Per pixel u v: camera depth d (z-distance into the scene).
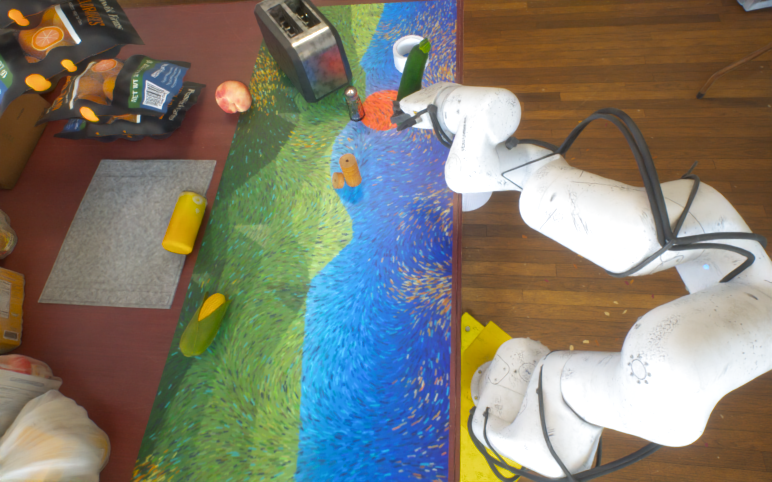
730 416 1.382
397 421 0.779
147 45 1.341
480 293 1.655
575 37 2.193
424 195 0.984
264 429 0.799
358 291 0.899
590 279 1.631
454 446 0.759
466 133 0.567
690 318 0.336
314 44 1.007
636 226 0.358
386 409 0.790
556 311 1.592
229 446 0.793
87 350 0.910
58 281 0.989
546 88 2.067
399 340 0.844
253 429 0.801
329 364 0.838
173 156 1.125
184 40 1.331
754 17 2.117
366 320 0.869
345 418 0.791
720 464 1.329
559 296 1.616
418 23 1.243
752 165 1.765
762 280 0.370
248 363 0.857
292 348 0.861
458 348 0.825
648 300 1.572
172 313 0.926
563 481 0.454
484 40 2.258
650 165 0.363
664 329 0.335
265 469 0.769
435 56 1.177
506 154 0.585
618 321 1.552
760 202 1.690
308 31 1.012
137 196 1.074
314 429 0.789
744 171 1.757
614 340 1.524
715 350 0.318
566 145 0.536
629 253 0.363
